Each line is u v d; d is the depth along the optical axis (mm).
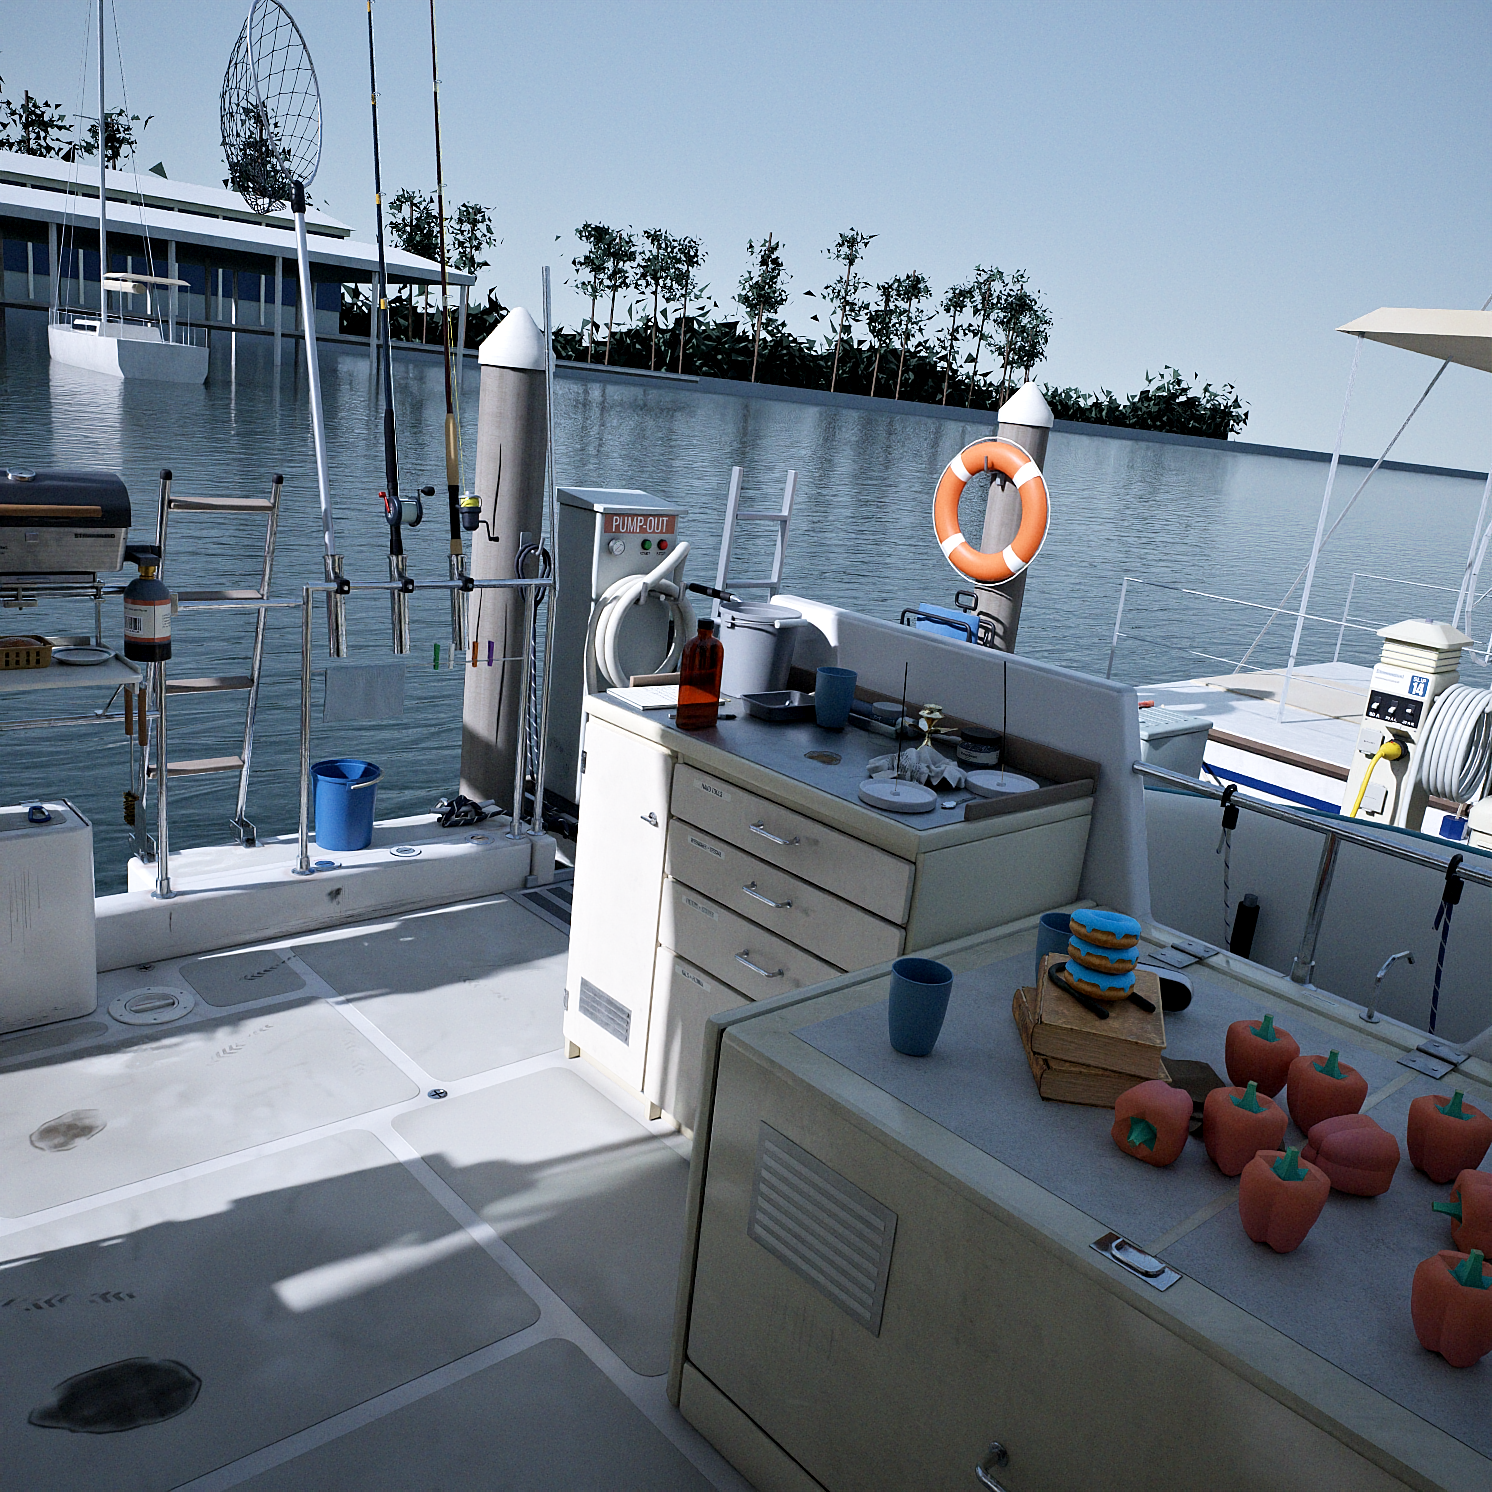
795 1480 1763
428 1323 2089
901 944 2133
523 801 4480
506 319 4044
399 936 3480
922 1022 1731
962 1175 1497
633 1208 2442
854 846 2182
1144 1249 1391
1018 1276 1436
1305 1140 1649
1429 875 2436
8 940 2740
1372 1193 1519
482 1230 2333
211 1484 1747
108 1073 2687
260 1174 2416
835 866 2220
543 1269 2247
